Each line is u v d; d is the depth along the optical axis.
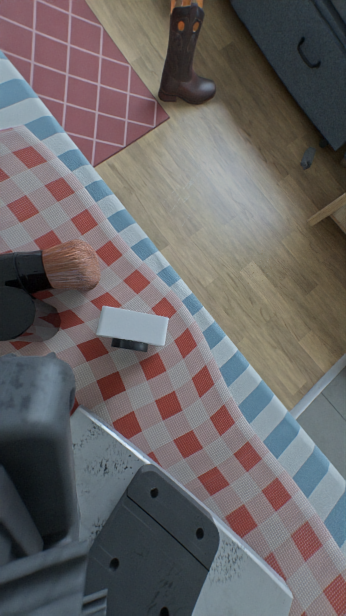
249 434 0.214
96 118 1.220
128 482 0.182
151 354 0.211
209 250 1.212
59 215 0.219
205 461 0.204
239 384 0.221
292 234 1.308
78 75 1.240
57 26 1.260
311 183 1.381
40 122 0.232
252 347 1.161
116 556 0.166
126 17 1.342
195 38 1.096
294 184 1.362
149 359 0.210
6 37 1.206
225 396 0.216
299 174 1.378
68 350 0.201
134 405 0.202
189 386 0.212
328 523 0.214
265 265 1.250
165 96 1.283
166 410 0.206
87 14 1.298
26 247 0.210
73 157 0.232
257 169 1.340
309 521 0.210
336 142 1.332
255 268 1.237
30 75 1.197
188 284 1.162
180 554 0.172
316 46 1.211
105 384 0.201
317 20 1.175
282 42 1.294
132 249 0.226
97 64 1.267
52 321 0.183
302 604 0.200
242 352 1.149
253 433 0.214
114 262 0.220
